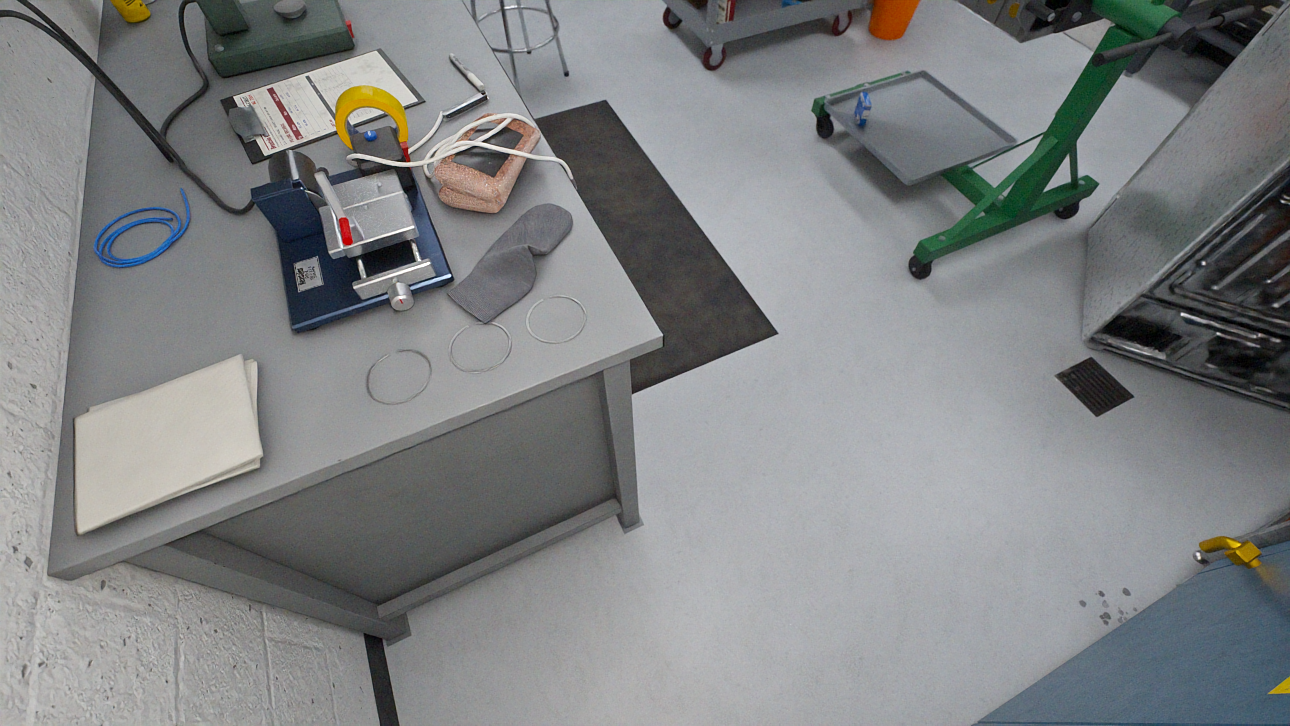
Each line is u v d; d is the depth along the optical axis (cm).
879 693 131.8
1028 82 268.4
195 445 65.4
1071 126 165.8
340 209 72.5
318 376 72.9
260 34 109.8
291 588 94.1
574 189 92.5
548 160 92.3
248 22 112.3
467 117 103.0
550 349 75.3
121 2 117.0
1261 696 69.4
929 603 142.5
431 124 101.8
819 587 144.5
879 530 152.4
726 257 206.4
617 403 92.9
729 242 210.5
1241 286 148.2
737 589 144.1
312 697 99.3
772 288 198.5
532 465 107.3
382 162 83.2
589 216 89.1
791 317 191.6
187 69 111.2
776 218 217.6
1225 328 158.8
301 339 76.0
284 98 105.3
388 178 83.3
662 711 129.7
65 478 65.3
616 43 285.8
